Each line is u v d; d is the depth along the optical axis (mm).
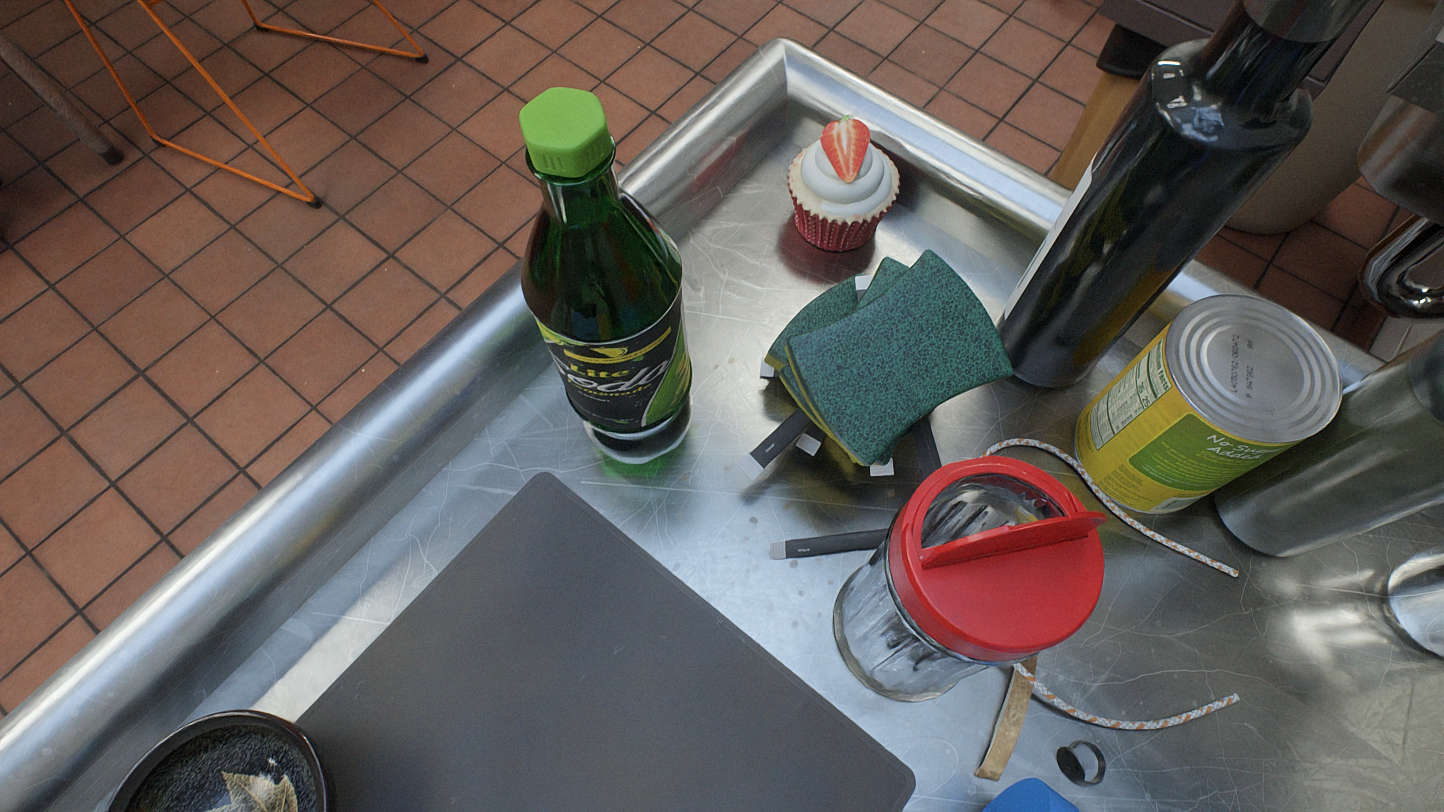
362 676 373
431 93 1772
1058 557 244
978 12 1893
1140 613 391
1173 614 391
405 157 1689
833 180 445
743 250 489
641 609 387
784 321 466
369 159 1686
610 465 426
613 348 293
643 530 410
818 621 389
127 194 1643
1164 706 372
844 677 378
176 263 1566
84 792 341
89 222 1611
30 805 322
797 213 477
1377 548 406
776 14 1889
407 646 380
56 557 1304
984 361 343
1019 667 367
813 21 1878
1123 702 373
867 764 357
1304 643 385
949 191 469
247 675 378
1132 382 370
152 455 1384
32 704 326
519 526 406
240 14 1887
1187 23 769
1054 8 1900
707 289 476
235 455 1384
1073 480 422
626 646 380
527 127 225
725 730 363
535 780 354
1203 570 401
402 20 1878
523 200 1637
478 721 365
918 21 1879
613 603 389
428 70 1804
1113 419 387
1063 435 434
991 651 237
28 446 1391
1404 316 826
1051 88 1782
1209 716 370
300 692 375
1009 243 466
